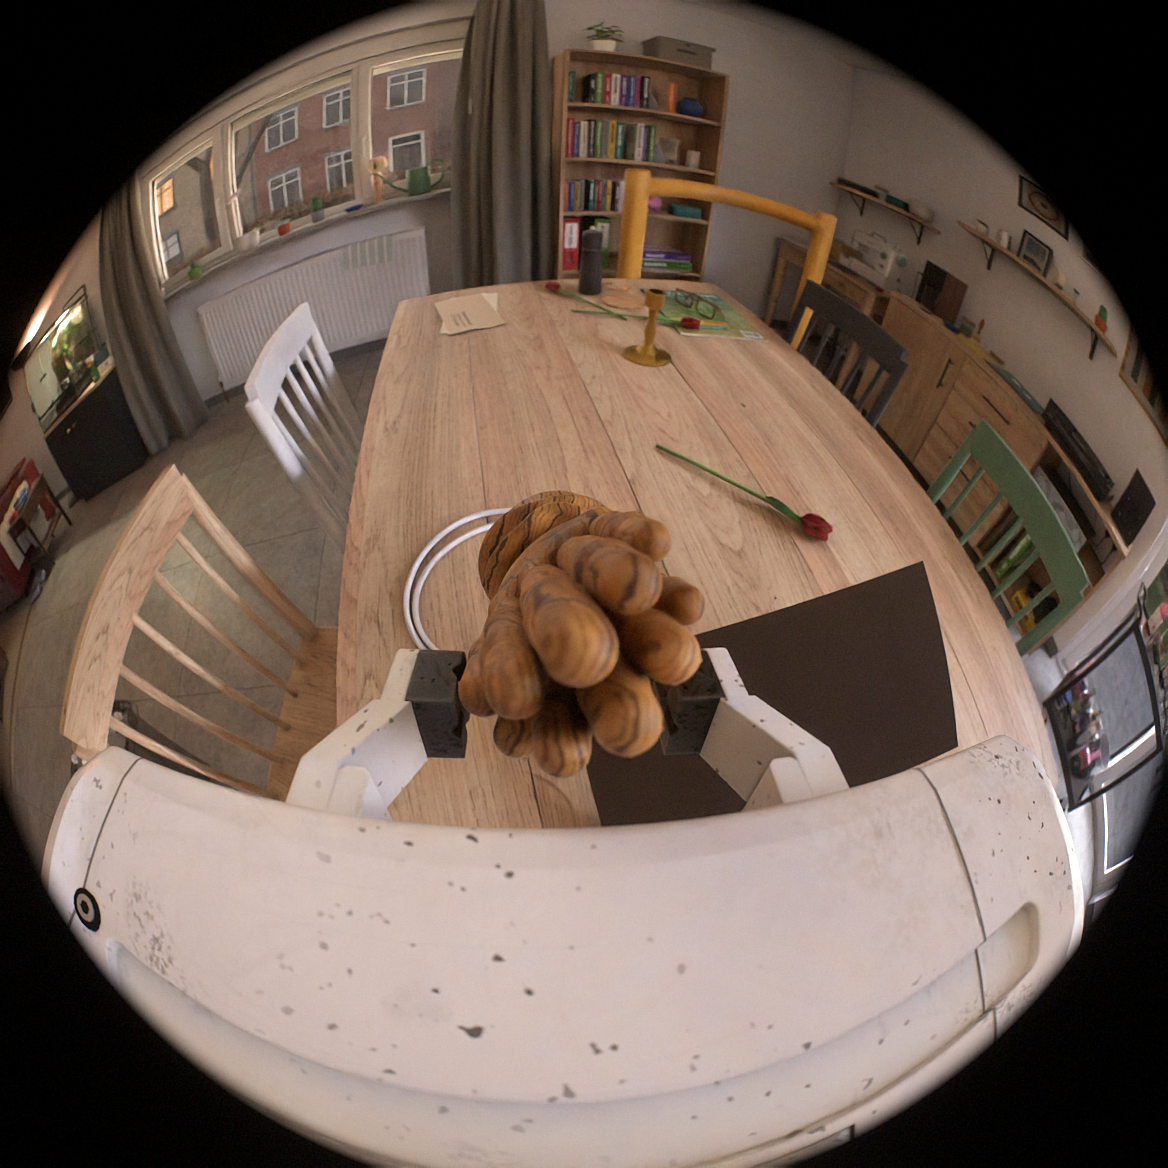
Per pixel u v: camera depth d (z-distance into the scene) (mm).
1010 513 1227
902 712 250
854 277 1597
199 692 1081
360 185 1406
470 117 1069
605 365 704
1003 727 359
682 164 1579
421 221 1673
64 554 1376
